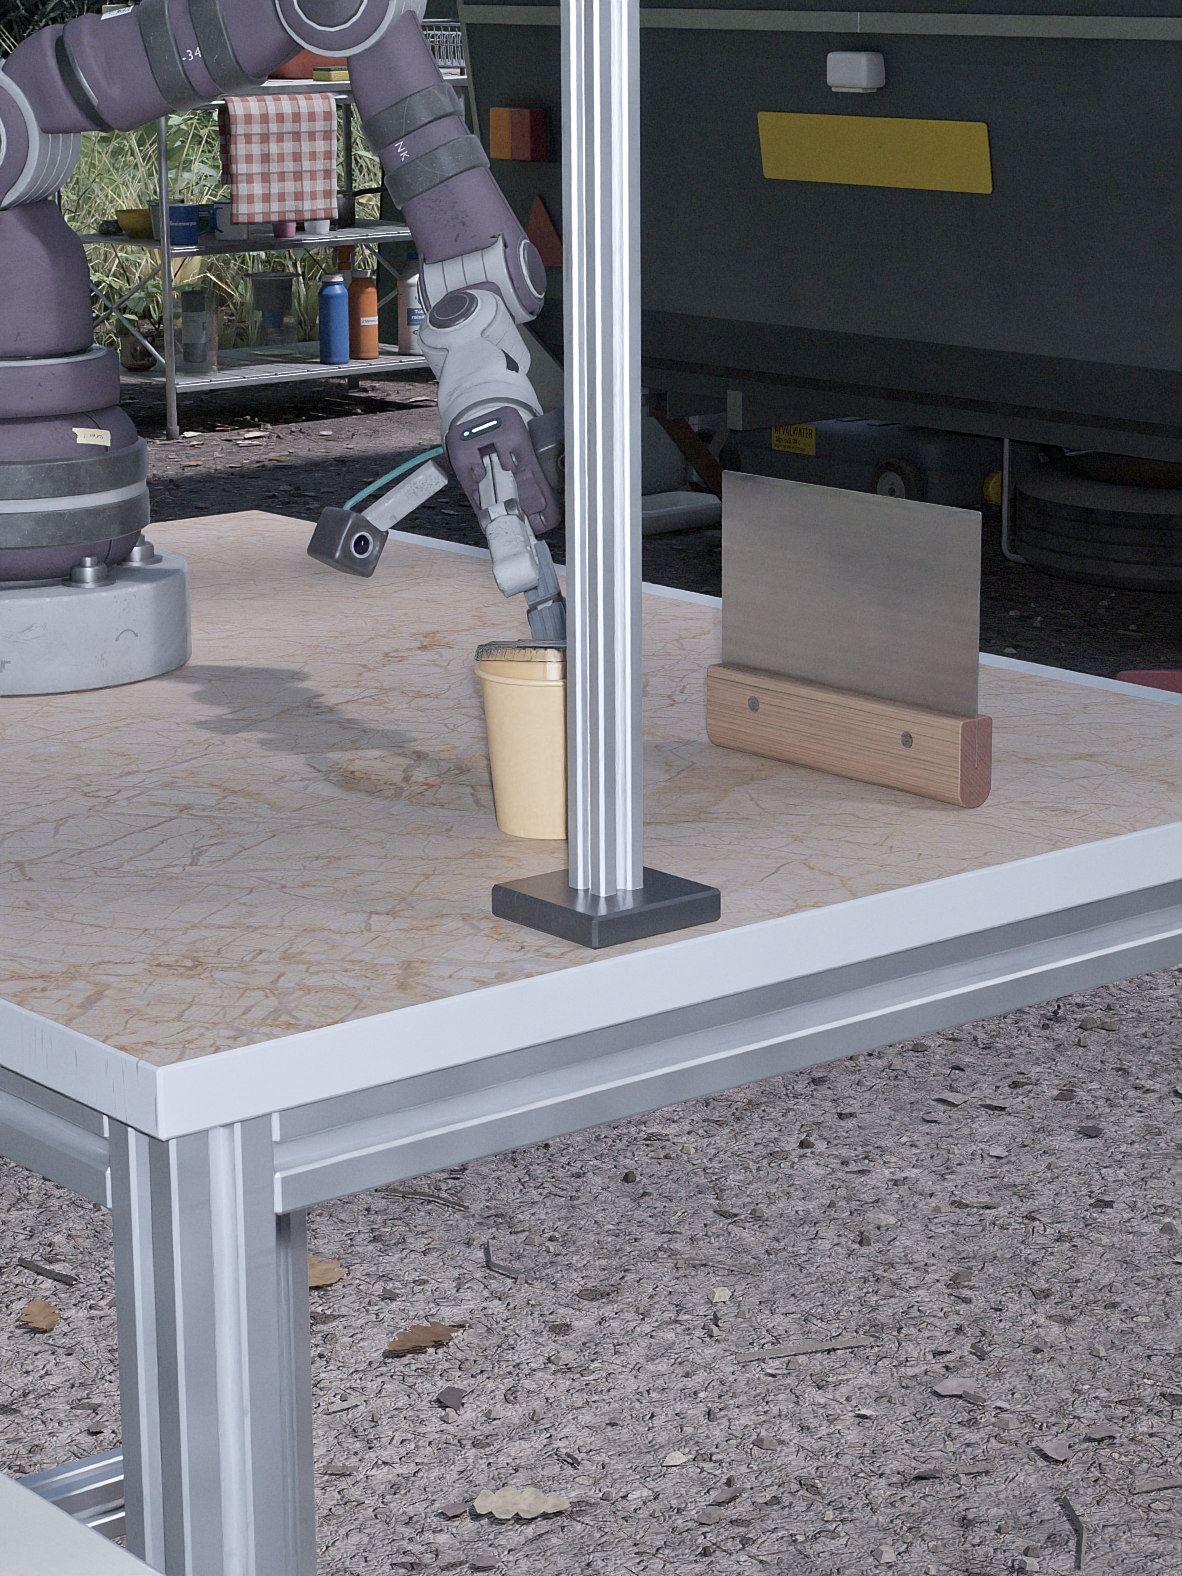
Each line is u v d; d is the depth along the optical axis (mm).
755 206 5853
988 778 1426
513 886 1268
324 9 1577
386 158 1599
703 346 6149
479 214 1590
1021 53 5292
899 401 5884
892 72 5513
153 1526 1183
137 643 1669
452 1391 2835
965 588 1408
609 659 1236
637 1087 1254
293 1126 1158
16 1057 1179
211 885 1318
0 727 1583
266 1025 1149
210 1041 1133
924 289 5606
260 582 1931
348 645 1759
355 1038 1156
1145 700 1621
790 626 1491
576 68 1195
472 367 1537
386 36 1587
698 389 6320
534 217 6304
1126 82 5150
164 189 8046
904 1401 2815
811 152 5704
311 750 1534
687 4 5830
